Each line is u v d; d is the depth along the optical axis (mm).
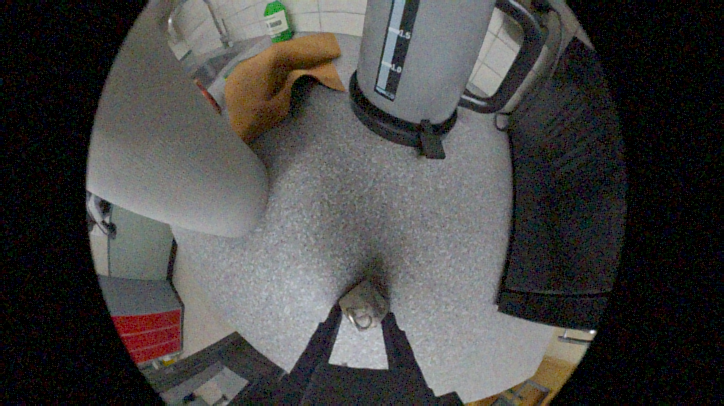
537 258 86
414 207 169
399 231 162
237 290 134
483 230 161
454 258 152
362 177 179
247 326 120
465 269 147
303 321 130
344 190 174
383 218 166
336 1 217
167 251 736
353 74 205
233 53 335
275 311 131
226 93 167
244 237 154
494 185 180
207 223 91
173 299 595
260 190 152
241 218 130
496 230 160
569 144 53
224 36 291
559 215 67
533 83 133
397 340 77
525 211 133
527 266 98
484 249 153
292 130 198
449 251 154
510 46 119
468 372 95
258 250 151
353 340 125
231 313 122
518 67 68
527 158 146
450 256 153
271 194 171
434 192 175
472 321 125
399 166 184
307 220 163
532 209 119
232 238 153
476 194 175
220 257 144
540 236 92
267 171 180
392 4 69
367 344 124
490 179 183
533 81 130
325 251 154
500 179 184
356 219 165
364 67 145
